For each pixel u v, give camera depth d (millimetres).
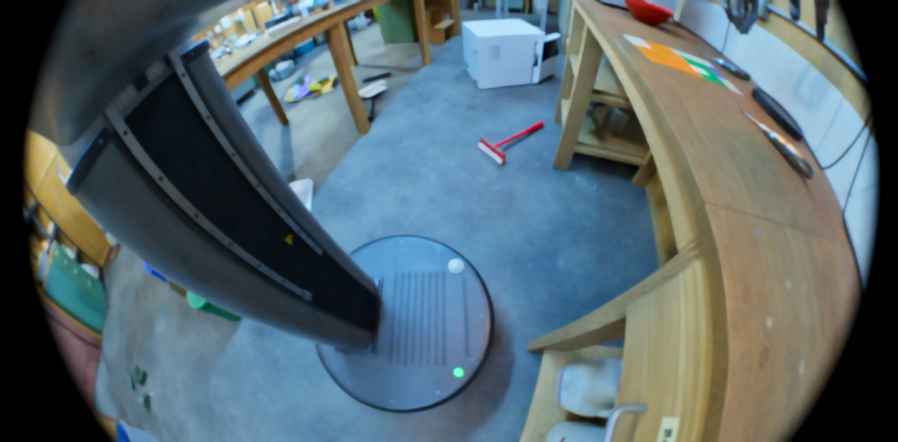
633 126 1289
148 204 116
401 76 2324
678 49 399
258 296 256
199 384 561
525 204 1225
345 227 1208
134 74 58
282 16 1019
